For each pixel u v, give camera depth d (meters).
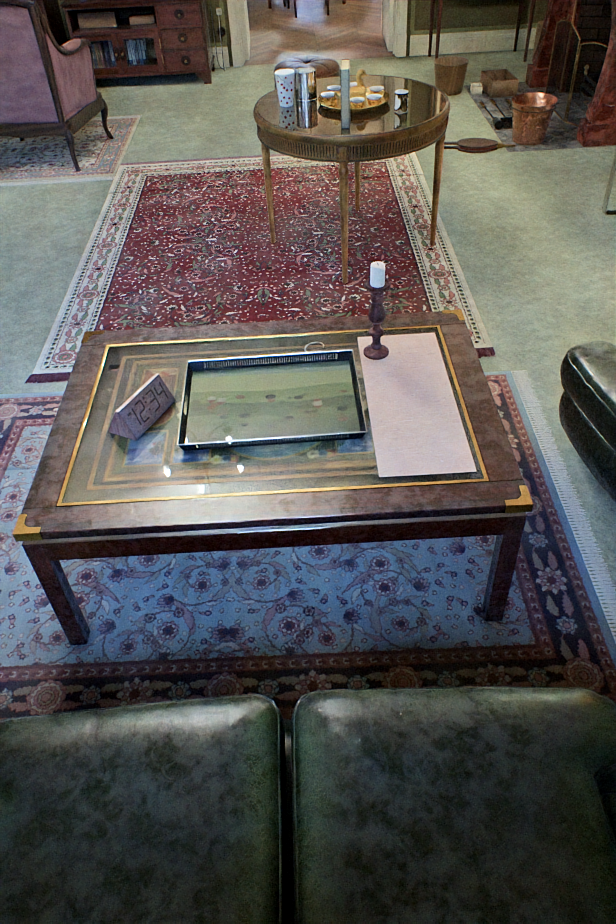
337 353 2.080
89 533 1.655
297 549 2.184
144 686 1.866
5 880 1.133
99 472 1.800
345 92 2.863
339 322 2.249
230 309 3.242
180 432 1.847
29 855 1.158
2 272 3.624
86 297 3.382
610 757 1.253
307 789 1.230
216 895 1.104
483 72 5.410
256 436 1.857
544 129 4.505
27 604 2.078
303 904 1.110
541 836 1.145
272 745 1.296
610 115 4.396
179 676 1.883
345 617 1.994
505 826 1.161
